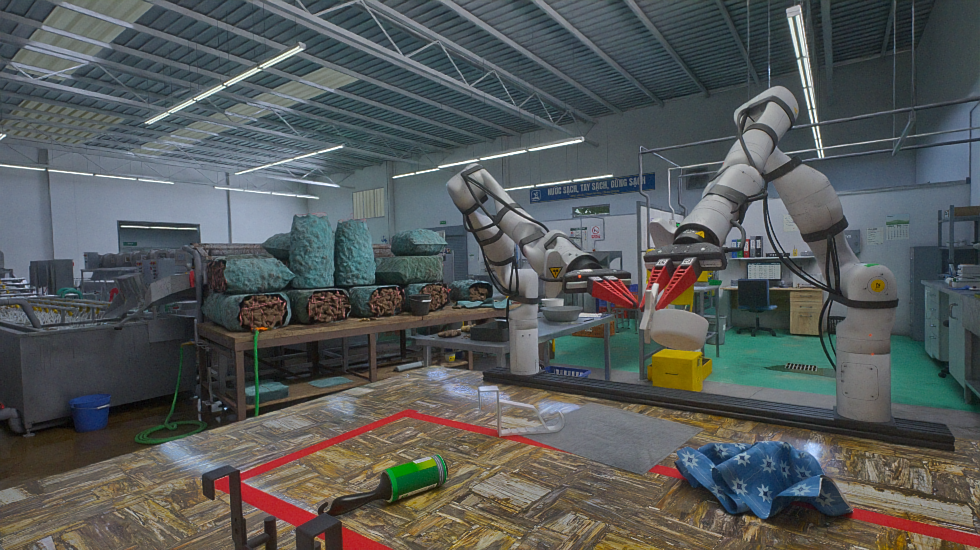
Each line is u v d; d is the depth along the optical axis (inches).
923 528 26.85
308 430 45.38
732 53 449.25
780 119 38.06
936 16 358.13
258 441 42.91
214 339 150.07
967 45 271.01
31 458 132.55
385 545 26.50
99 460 129.49
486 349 97.52
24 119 556.93
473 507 30.29
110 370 166.40
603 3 354.19
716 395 49.04
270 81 484.73
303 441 42.57
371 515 29.70
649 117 594.30
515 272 56.19
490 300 197.04
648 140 596.18
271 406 174.36
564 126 662.87
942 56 336.60
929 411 149.94
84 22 357.98
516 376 58.98
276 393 140.38
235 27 371.38
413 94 525.86
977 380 154.98
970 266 205.21
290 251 170.12
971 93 262.44
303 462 38.02
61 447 140.10
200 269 171.05
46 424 155.33
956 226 268.41
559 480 33.65
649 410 48.40
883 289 38.99
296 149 748.51
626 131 612.01
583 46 421.39
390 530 27.97
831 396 167.78
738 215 31.95
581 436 41.73
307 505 31.18
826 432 41.33
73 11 342.73
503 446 40.07
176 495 33.16
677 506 29.76
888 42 436.74
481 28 373.89
